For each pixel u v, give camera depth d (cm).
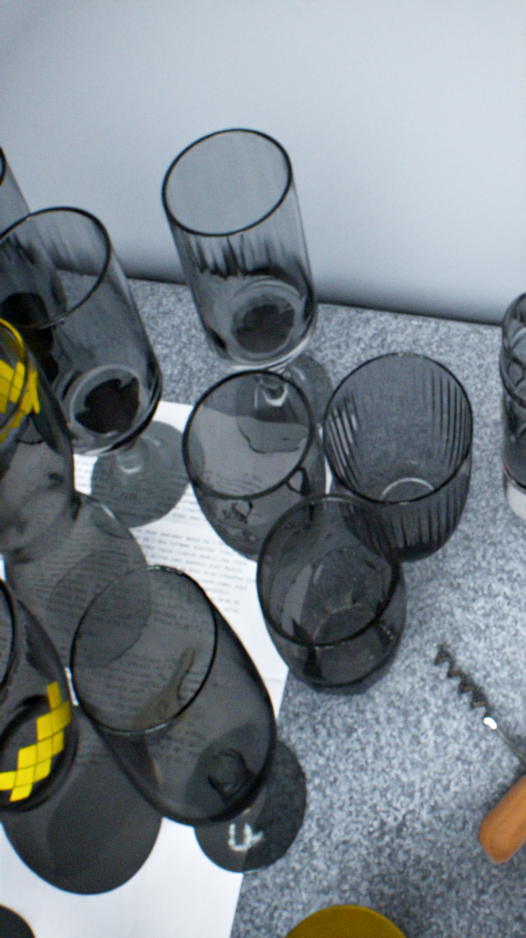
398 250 68.3
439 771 49.8
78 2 55.6
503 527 57.1
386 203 65.0
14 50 58.8
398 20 54.2
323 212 66.4
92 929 45.0
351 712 51.2
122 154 64.6
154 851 47.1
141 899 45.9
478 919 46.2
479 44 54.8
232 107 60.4
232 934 45.3
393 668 52.5
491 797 49.2
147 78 59.4
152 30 56.6
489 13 53.2
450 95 57.7
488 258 67.7
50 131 63.7
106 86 60.3
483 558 56.0
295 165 63.5
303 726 50.7
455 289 70.5
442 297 71.4
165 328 63.8
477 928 46.0
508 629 53.9
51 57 58.9
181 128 62.2
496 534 56.8
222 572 55.0
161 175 65.6
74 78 60.0
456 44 55.0
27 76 60.3
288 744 50.2
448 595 54.8
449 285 70.3
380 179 63.5
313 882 46.7
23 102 62.0
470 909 46.4
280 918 45.8
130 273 73.9
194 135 62.6
